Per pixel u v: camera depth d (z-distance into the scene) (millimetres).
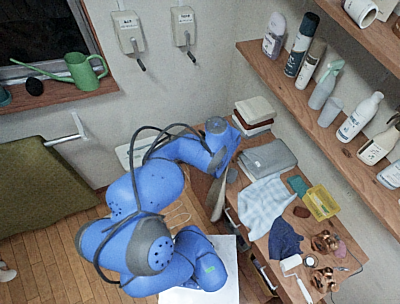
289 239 1070
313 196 1246
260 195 1150
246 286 1745
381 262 1096
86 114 1226
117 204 404
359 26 553
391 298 1143
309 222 1173
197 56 1285
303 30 790
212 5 1101
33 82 959
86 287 1535
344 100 897
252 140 1339
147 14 991
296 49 848
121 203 402
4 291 1438
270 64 959
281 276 1022
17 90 981
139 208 391
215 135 631
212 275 671
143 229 387
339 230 1188
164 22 1052
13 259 1522
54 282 1511
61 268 1554
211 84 1510
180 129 1718
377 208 735
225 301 1003
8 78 996
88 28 964
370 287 1242
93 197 1487
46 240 1610
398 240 712
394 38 571
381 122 812
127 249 370
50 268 1541
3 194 1092
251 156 1192
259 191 1166
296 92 912
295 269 1049
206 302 986
